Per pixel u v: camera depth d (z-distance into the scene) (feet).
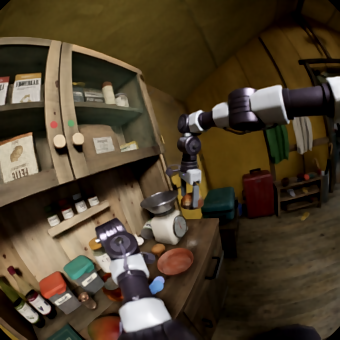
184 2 1.590
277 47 3.660
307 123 3.799
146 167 2.569
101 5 1.010
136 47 2.540
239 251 4.128
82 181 1.748
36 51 0.636
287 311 1.097
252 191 5.430
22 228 0.854
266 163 5.822
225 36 3.412
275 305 1.496
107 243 0.786
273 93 0.625
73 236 1.419
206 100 6.519
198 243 1.754
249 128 0.924
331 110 0.343
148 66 3.437
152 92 4.416
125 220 2.269
